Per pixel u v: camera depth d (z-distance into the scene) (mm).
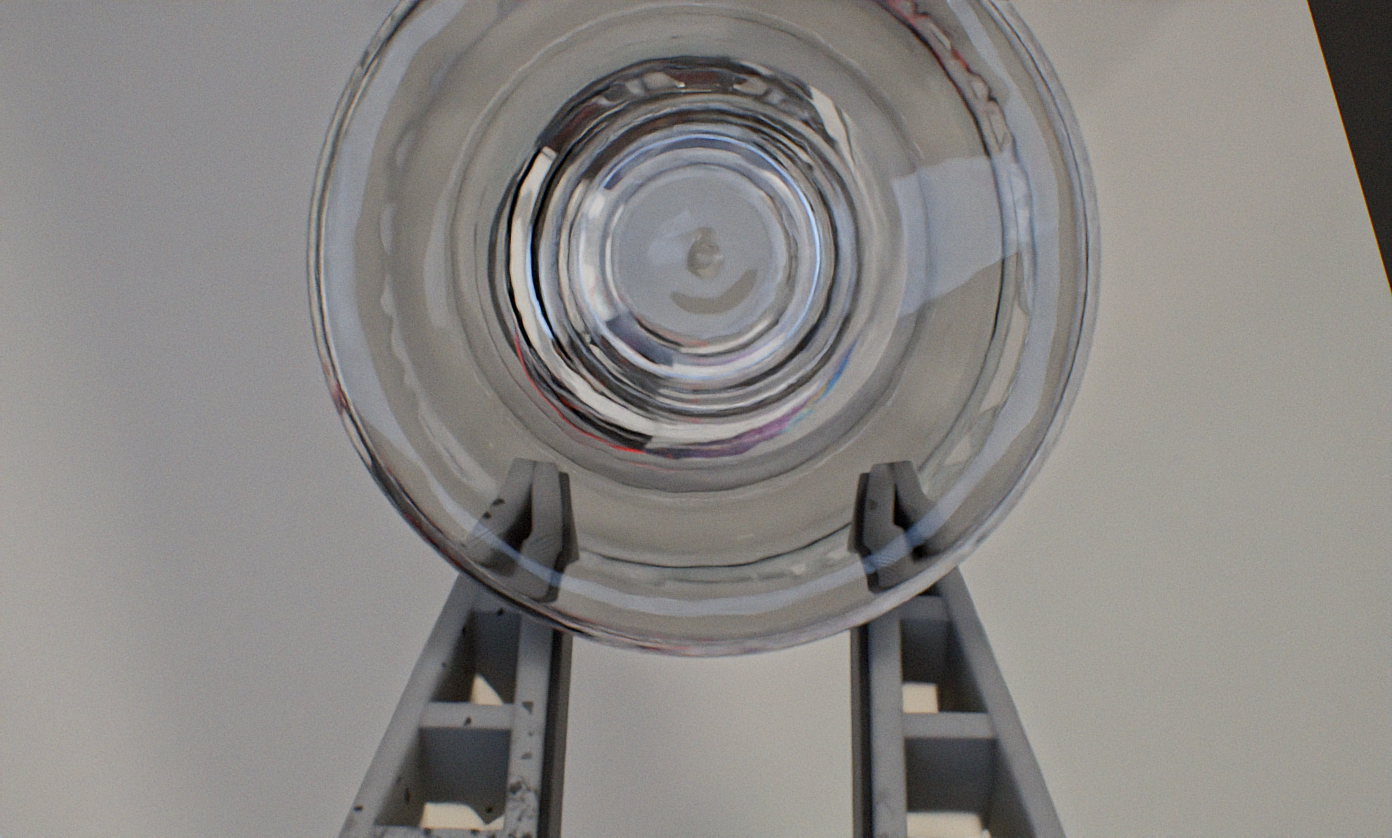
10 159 486
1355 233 492
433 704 297
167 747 491
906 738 295
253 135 486
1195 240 492
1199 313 492
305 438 489
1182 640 495
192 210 487
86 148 486
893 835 285
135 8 485
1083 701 495
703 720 493
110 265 487
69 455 488
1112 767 496
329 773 492
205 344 488
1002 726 295
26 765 491
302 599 491
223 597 490
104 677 490
